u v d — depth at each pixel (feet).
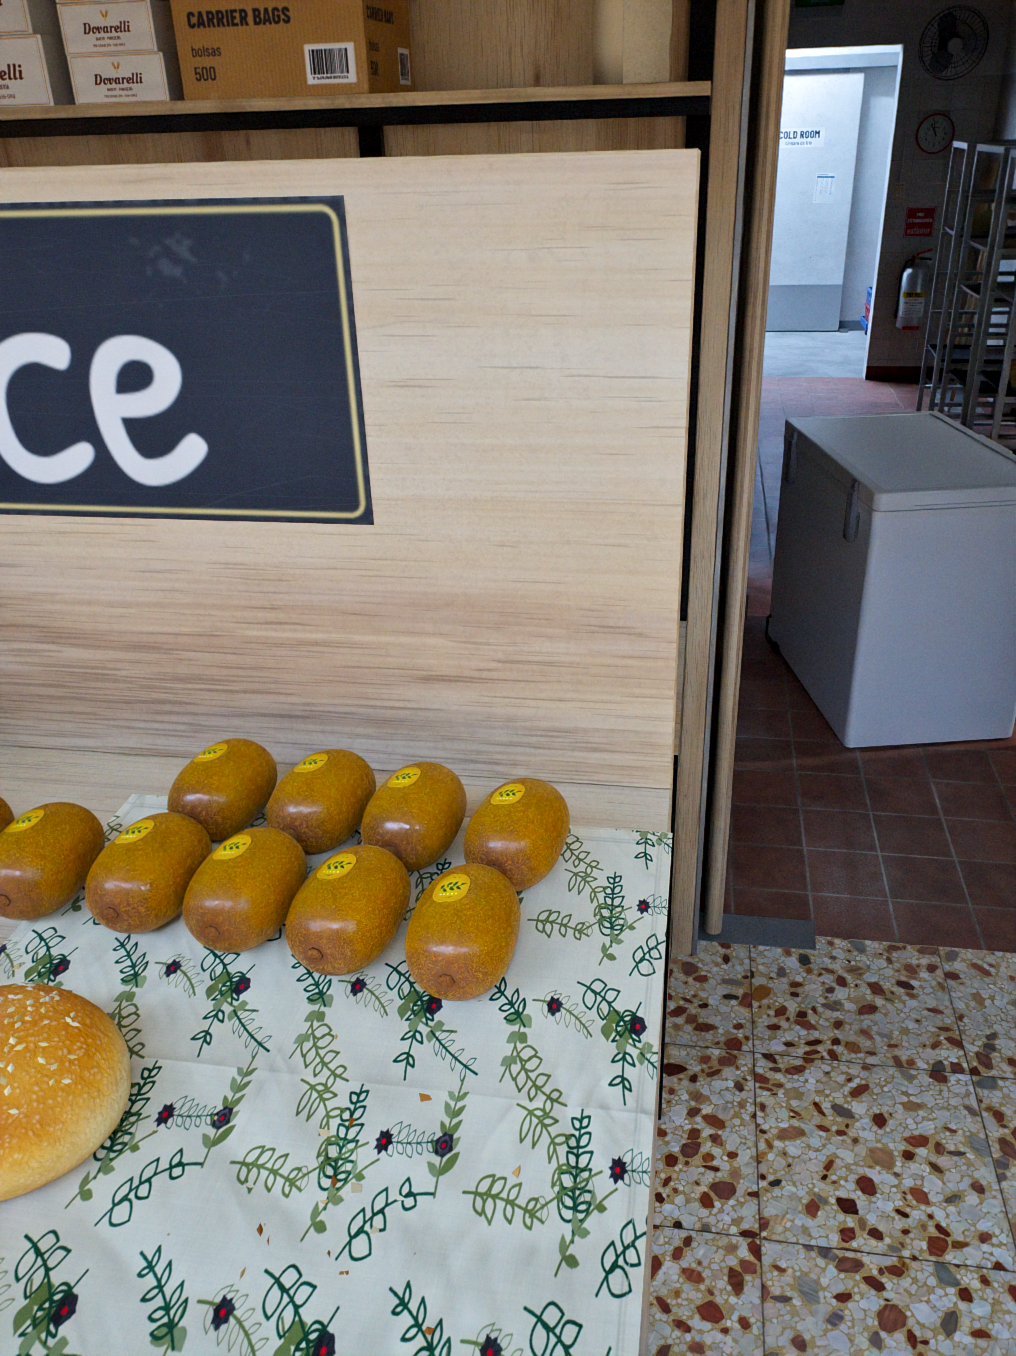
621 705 1.973
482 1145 1.343
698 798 8.028
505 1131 1.360
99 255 1.754
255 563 1.965
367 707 2.066
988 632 10.894
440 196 1.630
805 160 30.956
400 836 1.744
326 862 1.640
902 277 25.535
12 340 1.845
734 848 9.950
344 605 1.974
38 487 1.965
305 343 1.764
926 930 8.884
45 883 1.681
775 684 12.777
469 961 1.480
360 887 1.576
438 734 2.067
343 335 1.747
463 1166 1.316
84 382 1.858
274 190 1.665
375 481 1.855
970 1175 6.838
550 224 1.622
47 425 1.906
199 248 1.722
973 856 9.741
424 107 5.287
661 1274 6.313
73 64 5.646
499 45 6.018
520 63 6.041
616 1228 1.237
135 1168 1.327
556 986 1.585
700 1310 6.116
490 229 1.639
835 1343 5.931
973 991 8.257
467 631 1.956
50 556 2.030
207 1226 1.254
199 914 1.587
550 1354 1.113
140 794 2.077
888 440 11.779
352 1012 1.550
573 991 1.575
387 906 1.591
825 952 8.686
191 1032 1.525
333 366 1.773
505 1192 1.283
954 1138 7.086
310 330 1.753
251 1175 1.314
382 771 2.131
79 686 2.156
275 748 2.145
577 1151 1.331
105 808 2.042
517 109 5.223
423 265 1.679
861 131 30.673
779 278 32.481
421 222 1.651
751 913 9.136
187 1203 1.282
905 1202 6.682
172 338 1.797
